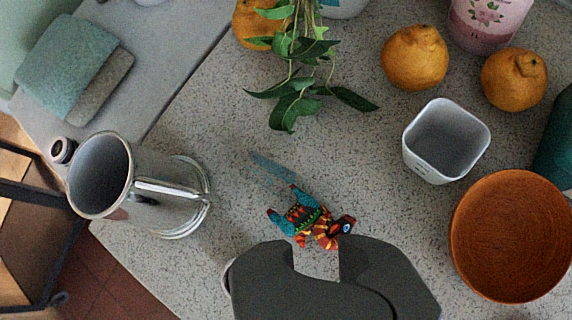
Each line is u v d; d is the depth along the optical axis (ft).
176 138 1.250
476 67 1.062
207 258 1.081
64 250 3.992
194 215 1.082
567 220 0.719
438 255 0.921
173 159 1.035
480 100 1.026
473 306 0.849
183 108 1.285
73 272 4.543
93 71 1.380
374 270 0.383
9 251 4.243
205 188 1.120
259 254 0.484
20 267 4.091
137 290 4.209
